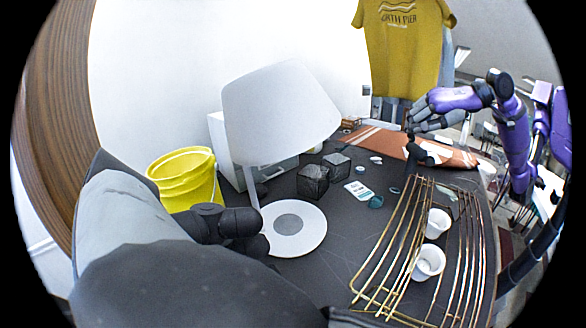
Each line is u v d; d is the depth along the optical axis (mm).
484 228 208
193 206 96
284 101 179
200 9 401
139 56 330
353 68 1199
